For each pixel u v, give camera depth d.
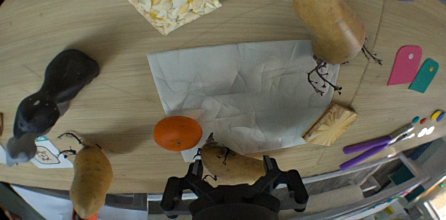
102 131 0.246
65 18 0.146
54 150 0.253
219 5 0.157
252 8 0.178
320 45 0.174
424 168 2.574
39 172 0.286
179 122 0.226
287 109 0.272
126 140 0.263
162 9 0.152
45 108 0.106
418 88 0.295
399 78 0.268
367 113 0.313
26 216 1.633
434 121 0.415
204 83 0.225
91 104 0.217
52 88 0.127
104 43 0.174
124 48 0.183
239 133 0.287
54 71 0.137
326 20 0.131
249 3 0.174
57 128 0.229
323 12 0.125
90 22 0.156
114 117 0.235
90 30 0.162
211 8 0.157
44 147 0.245
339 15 0.126
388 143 0.380
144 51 0.189
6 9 0.112
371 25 0.204
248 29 0.193
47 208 0.454
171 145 0.229
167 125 0.224
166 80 0.215
